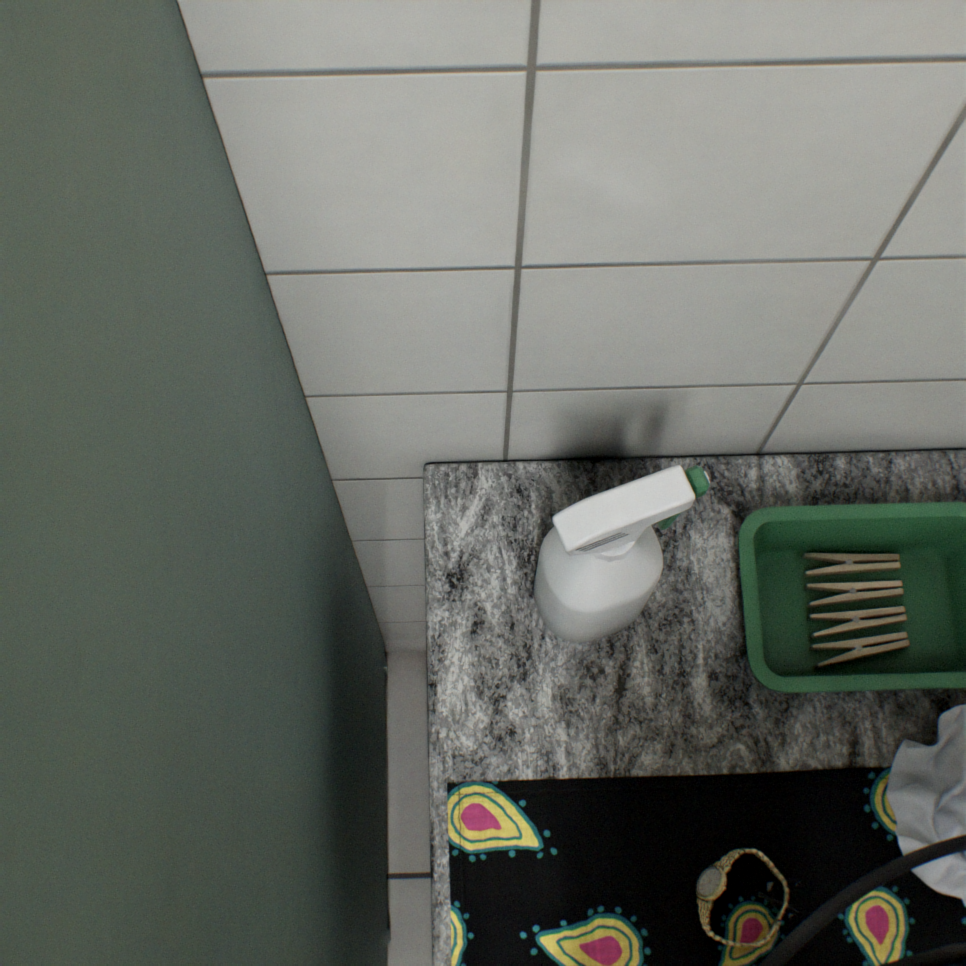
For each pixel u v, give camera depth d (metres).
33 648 0.359
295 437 0.938
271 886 0.770
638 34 0.605
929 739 1.090
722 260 0.817
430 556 1.129
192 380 0.582
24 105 0.364
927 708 1.097
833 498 1.145
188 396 0.573
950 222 0.780
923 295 0.872
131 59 0.487
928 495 1.146
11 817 0.338
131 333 0.476
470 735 1.088
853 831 1.068
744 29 0.604
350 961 1.245
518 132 0.677
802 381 1.008
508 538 1.133
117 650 0.445
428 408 1.037
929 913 1.052
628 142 0.689
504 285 0.840
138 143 0.494
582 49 0.614
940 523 1.090
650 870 1.060
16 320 0.352
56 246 0.389
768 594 1.120
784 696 1.099
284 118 0.659
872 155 0.708
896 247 0.808
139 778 0.470
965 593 1.094
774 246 0.802
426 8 0.583
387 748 1.925
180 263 0.564
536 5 0.584
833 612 1.116
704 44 0.613
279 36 0.599
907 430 1.118
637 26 0.600
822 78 0.641
